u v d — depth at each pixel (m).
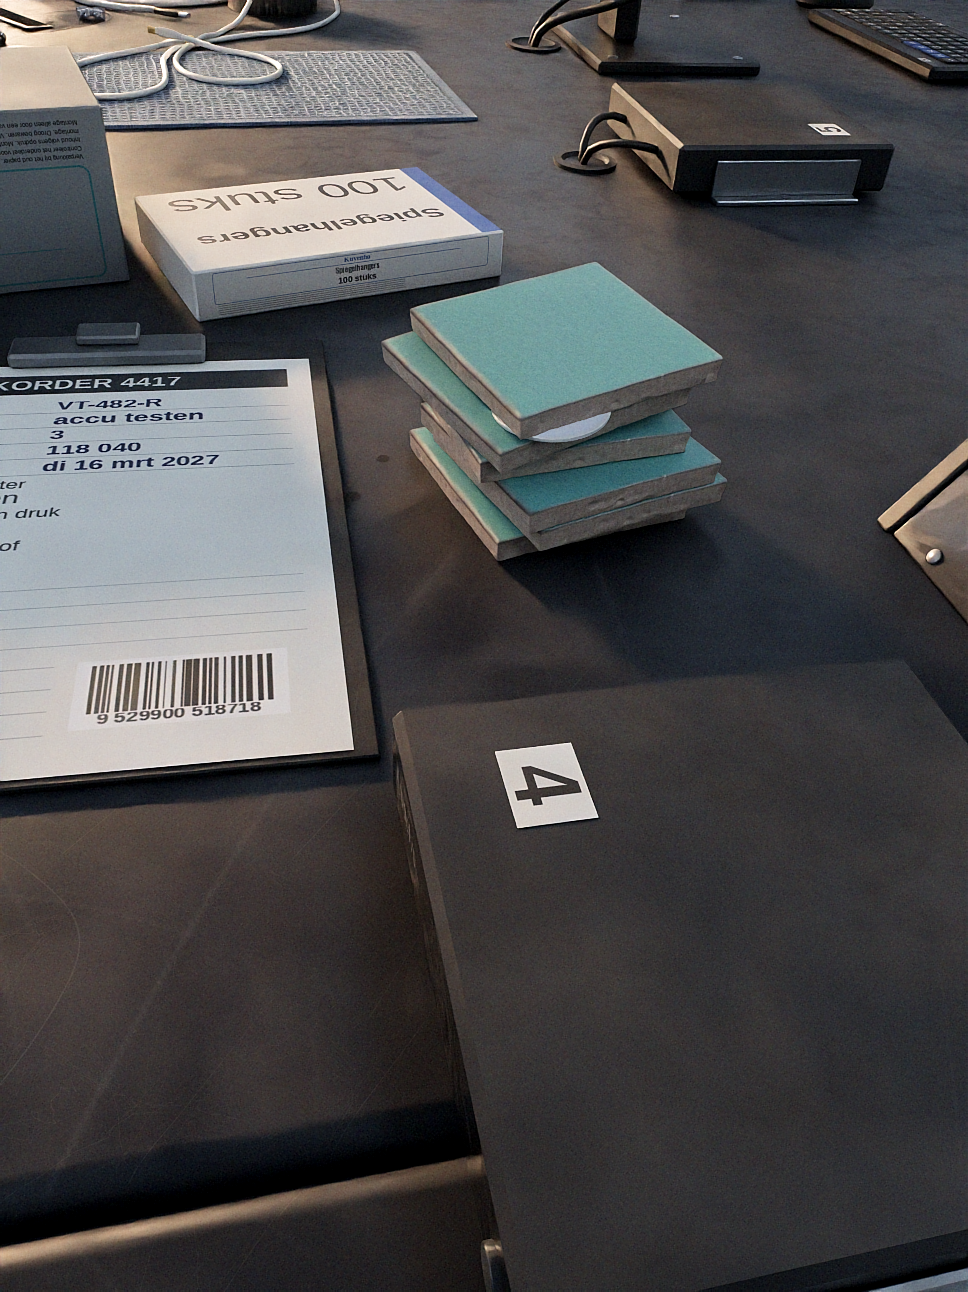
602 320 0.477
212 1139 0.275
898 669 0.368
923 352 0.654
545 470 0.459
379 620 0.433
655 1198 0.231
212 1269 0.252
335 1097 0.285
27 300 0.636
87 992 0.303
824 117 0.893
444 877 0.291
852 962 0.279
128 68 1.018
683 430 0.472
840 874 0.300
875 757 0.335
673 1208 0.230
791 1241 0.226
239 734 0.377
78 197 0.622
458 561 0.466
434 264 0.675
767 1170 0.237
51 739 0.370
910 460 0.555
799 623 0.448
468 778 0.319
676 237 0.776
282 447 0.522
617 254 0.745
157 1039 0.294
